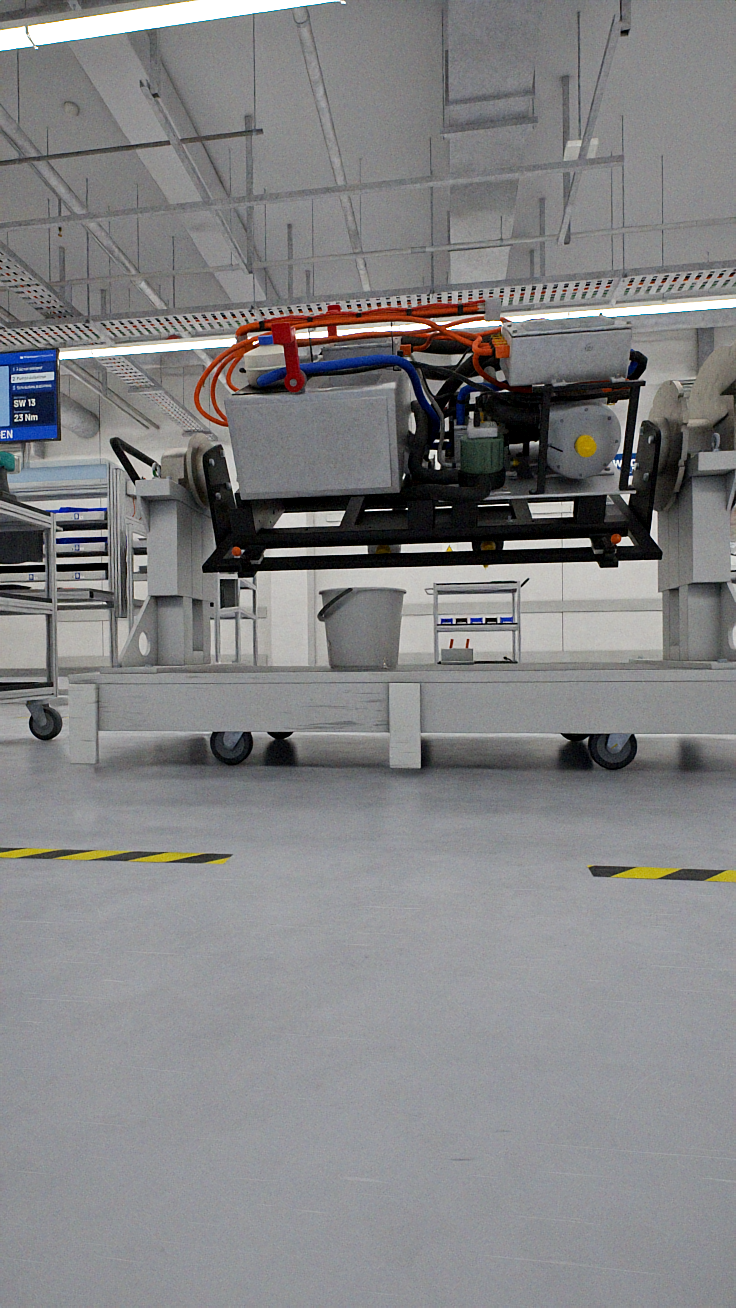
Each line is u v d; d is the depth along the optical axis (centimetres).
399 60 463.7
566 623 880.6
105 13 297.2
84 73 471.2
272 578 888.7
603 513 187.6
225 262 651.4
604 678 163.4
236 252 489.4
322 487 181.0
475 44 368.0
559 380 163.2
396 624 202.4
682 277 520.6
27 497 501.2
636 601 866.2
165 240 662.8
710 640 186.8
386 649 200.0
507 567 890.3
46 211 617.4
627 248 684.8
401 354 199.7
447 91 406.7
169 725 179.1
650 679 162.0
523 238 510.2
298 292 761.4
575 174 412.9
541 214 606.8
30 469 427.1
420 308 186.8
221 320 579.7
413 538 199.4
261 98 494.2
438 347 222.4
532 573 885.9
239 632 447.2
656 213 630.1
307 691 173.8
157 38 348.3
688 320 687.3
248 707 176.0
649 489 196.2
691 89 490.6
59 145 537.6
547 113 511.1
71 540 435.1
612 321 160.6
